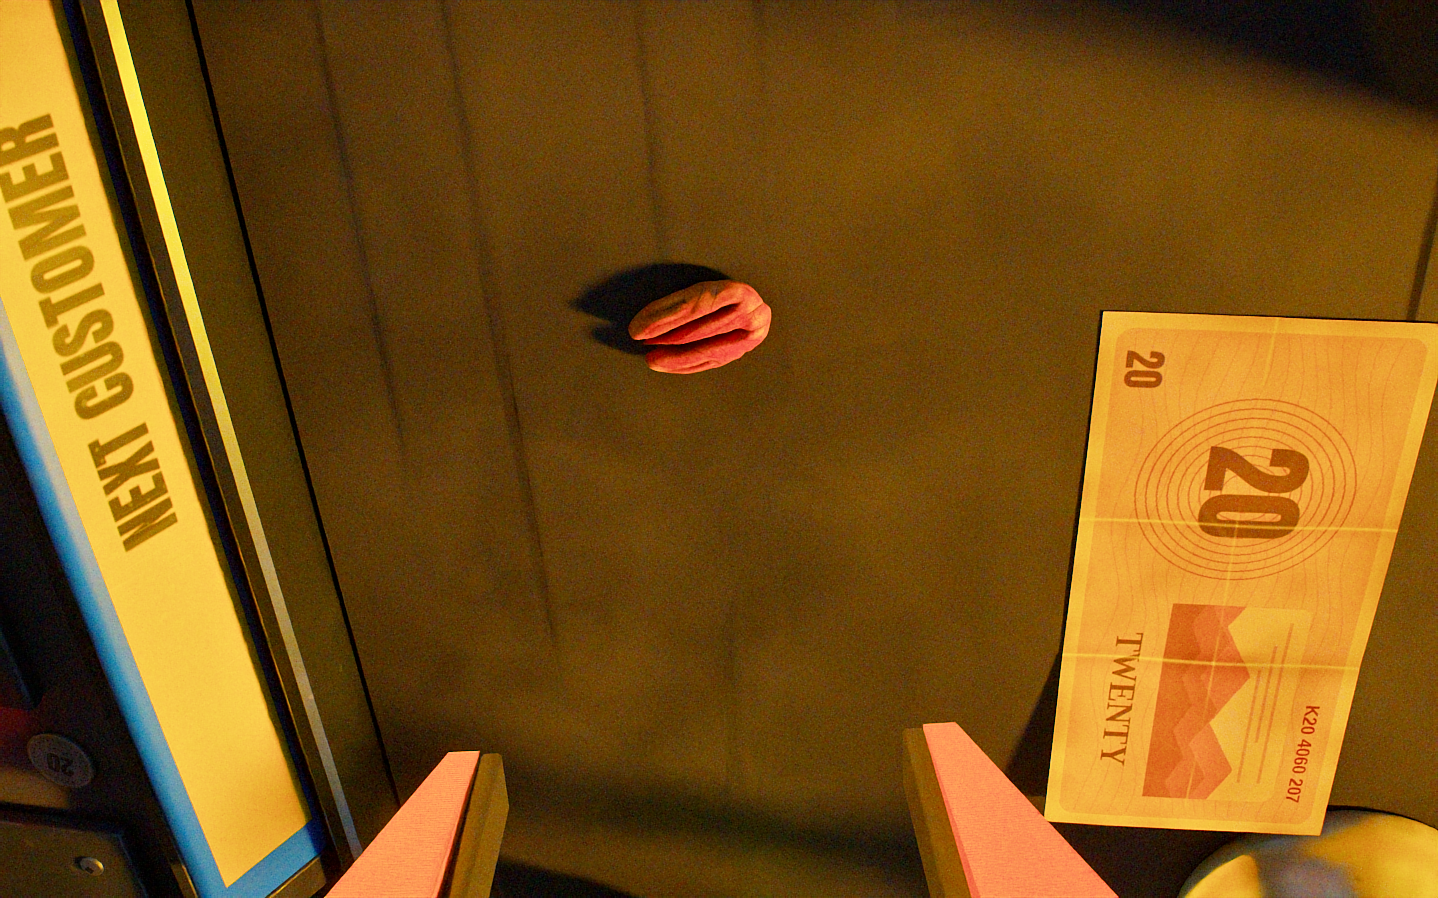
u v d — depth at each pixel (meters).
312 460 0.322
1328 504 0.287
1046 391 0.283
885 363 0.285
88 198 0.266
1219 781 0.327
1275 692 0.314
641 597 0.329
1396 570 0.293
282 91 0.273
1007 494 0.298
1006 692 0.328
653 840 0.375
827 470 0.302
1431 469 0.279
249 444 0.299
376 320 0.299
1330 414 0.275
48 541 0.322
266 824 0.351
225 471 0.296
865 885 0.372
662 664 0.340
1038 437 0.289
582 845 0.381
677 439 0.303
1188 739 0.323
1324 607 0.300
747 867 0.375
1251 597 0.302
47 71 0.251
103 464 0.285
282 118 0.276
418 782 0.377
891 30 0.248
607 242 0.280
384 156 0.277
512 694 0.353
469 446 0.313
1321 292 0.262
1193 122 0.249
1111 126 0.252
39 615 0.367
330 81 0.270
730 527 0.314
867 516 0.307
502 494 0.319
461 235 0.284
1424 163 0.245
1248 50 0.240
